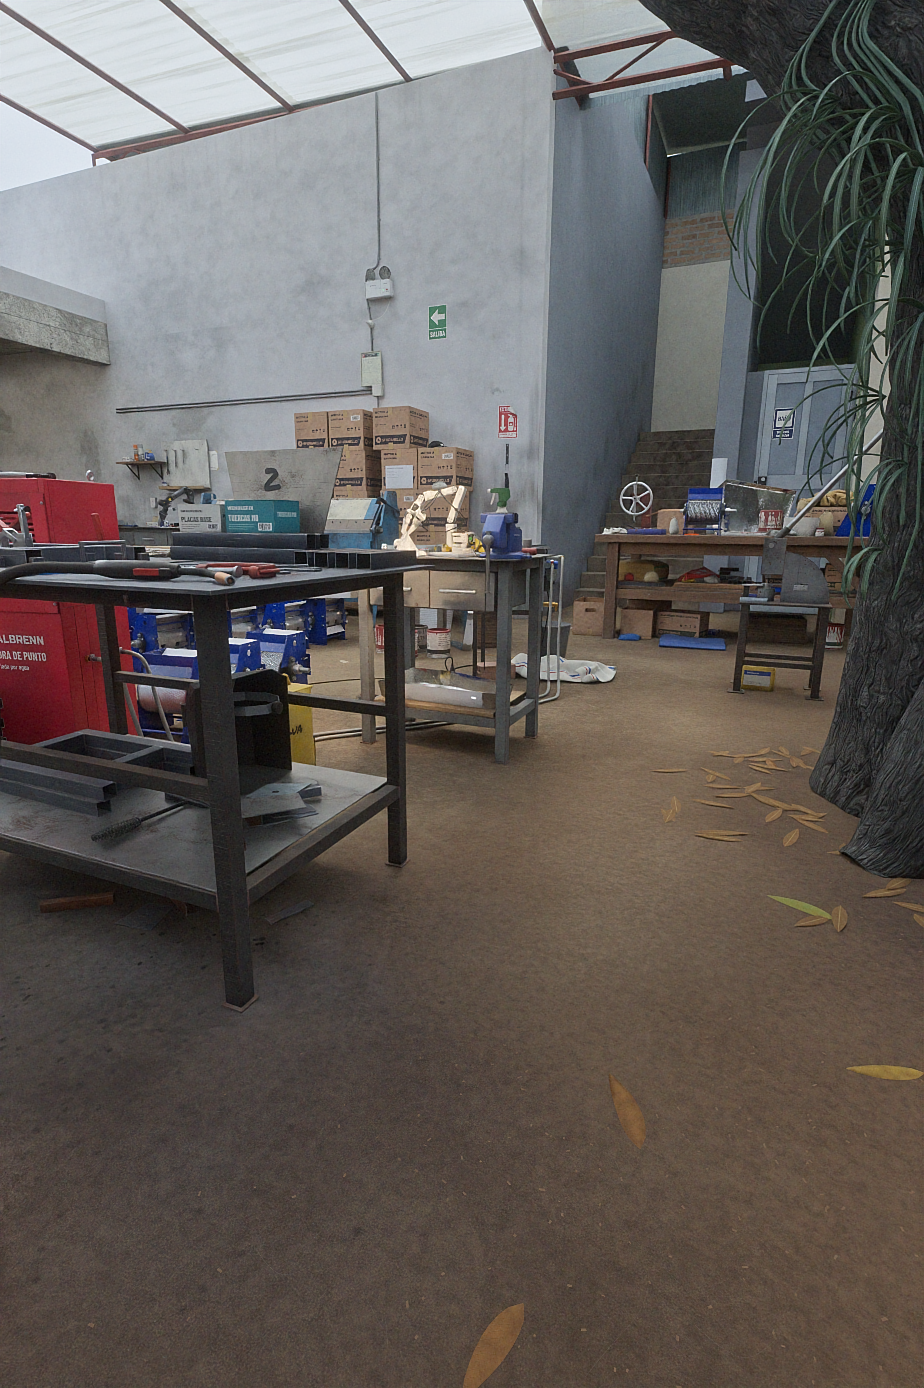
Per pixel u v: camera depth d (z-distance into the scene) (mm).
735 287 6900
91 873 1457
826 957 1539
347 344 7125
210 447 8084
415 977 1460
